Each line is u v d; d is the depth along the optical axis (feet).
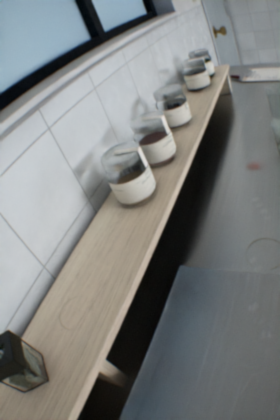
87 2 1.847
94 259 1.374
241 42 6.264
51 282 1.424
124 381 1.175
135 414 0.846
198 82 2.433
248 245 1.523
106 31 2.135
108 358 1.310
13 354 0.841
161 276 1.579
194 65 2.335
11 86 1.395
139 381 0.937
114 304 1.143
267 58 6.289
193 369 0.910
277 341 0.871
